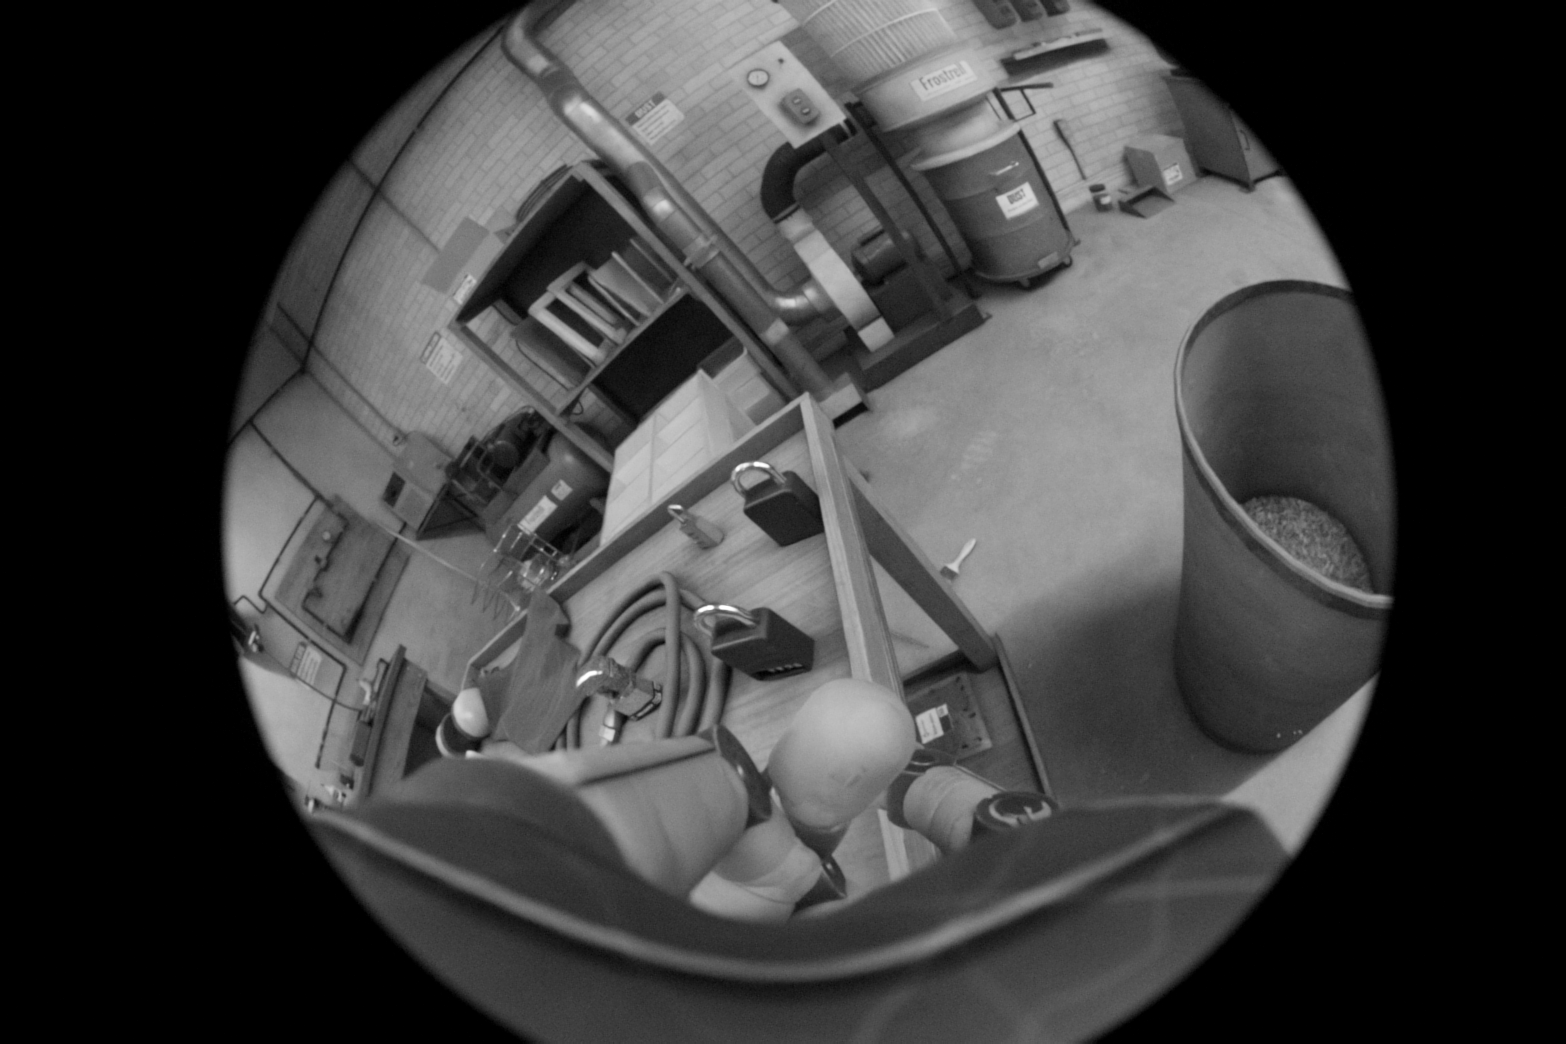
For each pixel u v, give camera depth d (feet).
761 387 6.501
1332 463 1.389
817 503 1.323
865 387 6.565
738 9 3.733
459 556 8.546
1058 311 5.070
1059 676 2.964
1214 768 1.862
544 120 4.439
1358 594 0.543
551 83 3.460
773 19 3.930
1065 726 2.728
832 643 1.099
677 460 4.758
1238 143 3.136
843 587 1.042
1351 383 1.008
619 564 2.037
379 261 5.003
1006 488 4.193
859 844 0.763
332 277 4.575
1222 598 1.226
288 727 3.364
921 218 6.418
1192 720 2.137
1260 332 1.292
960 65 3.278
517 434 6.698
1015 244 4.995
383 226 4.595
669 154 5.328
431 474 7.271
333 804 3.417
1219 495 0.989
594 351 5.721
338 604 5.329
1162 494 3.129
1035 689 3.025
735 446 1.749
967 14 3.799
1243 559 0.978
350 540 6.034
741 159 5.556
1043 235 4.845
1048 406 4.395
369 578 6.193
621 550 2.020
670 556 1.787
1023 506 3.970
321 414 5.978
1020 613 3.444
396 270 5.267
